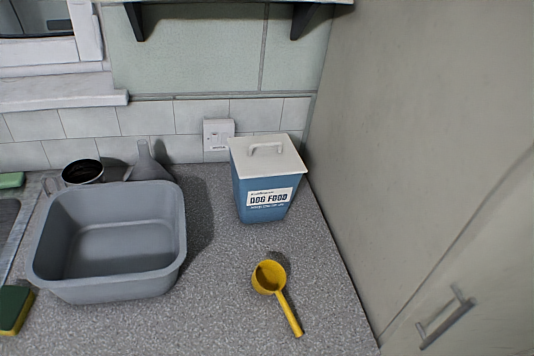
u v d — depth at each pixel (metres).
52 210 0.705
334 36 0.760
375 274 0.647
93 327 0.627
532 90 0.324
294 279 0.720
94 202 0.766
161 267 0.726
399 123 0.541
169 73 0.814
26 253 0.745
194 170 0.982
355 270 0.731
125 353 0.595
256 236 0.804
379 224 0.623
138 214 0.806
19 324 0.609
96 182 0.808
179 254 0.618
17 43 0.798
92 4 0.761
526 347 0.767
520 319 0.643
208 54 0.792
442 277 0.460
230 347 0.610
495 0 0.362
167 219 0.816
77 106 0.808
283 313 0.662
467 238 0.408
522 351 0.789
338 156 0.785
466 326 0.648
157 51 0.773
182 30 0.747
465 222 0.409
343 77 0.733
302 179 0.967
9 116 0.828
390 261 0.592
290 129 0.960
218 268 0.734
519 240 0.430
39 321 0.629
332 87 0.795
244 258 0.756
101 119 0.871
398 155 0.551
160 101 0.855
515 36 0.340
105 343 0.606
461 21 0.395
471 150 0.392
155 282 0.619
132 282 0.605
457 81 0.405
